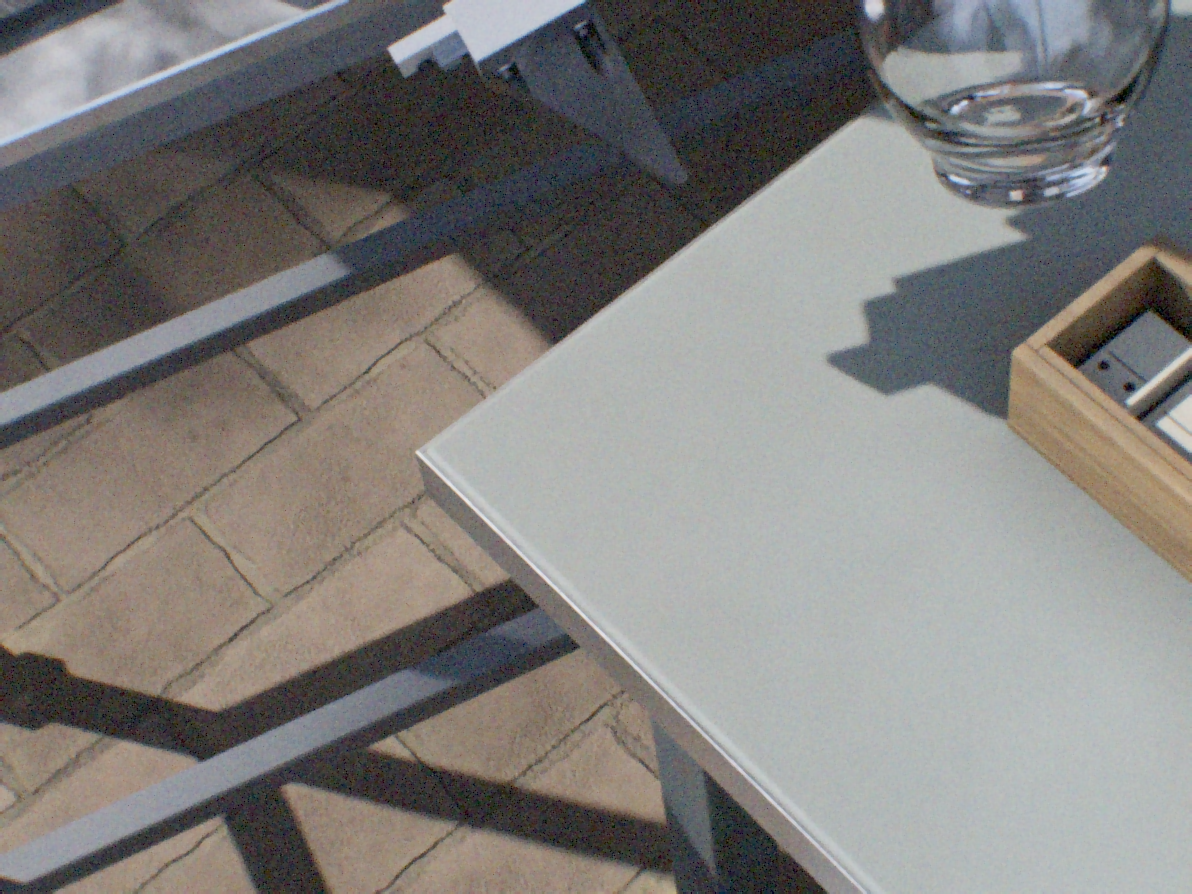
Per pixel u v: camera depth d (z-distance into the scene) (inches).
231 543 74.22
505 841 69.20
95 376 67.59
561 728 70.66
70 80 43.68
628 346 40.82
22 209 80.50
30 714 72.07
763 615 38.38
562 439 40.09
